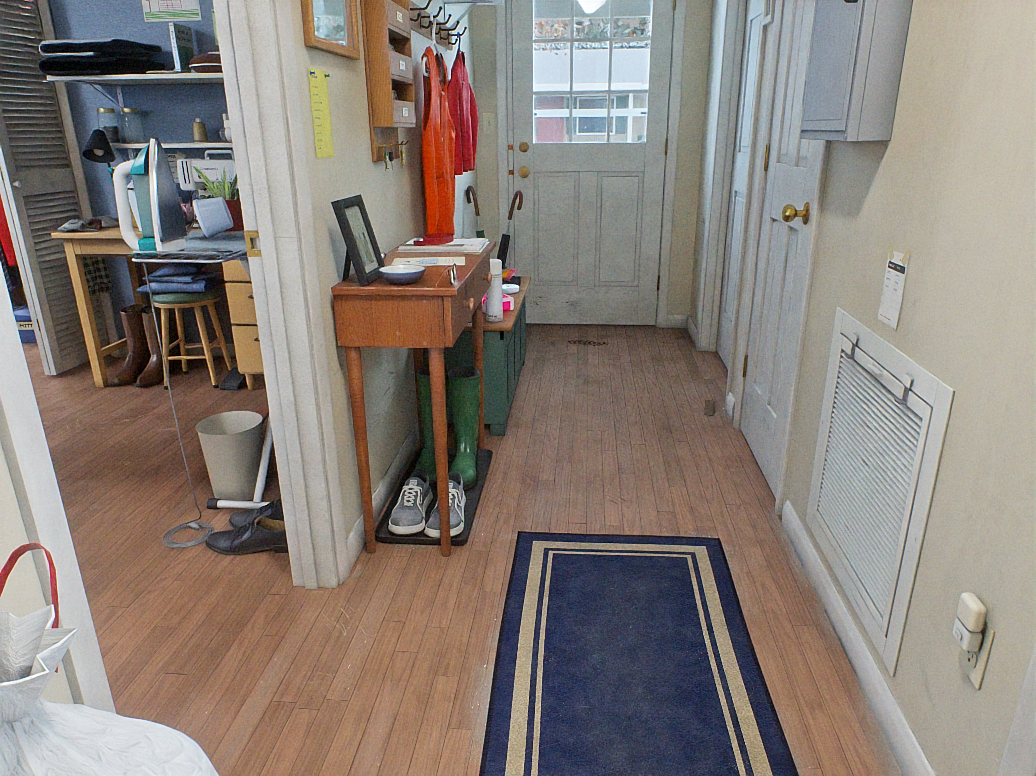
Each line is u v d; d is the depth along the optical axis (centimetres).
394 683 161.4
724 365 373.7
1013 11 109.6
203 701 156.9
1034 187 103.4
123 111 341.8
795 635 175.3
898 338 147.1
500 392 284.6
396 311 183.0
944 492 127.0
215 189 217.8
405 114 227.3
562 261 438.5
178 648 173.0
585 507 235.4
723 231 374.0
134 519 230.8
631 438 287.2
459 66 317.5
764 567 202.4
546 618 181.2
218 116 349.8
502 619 181.0
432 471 248.3
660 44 392.7
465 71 333.0
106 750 58.9
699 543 213.1
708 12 385.3
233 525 223.7
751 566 203.0
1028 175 104.9
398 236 251.5
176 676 164.1
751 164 280.4
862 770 138.5
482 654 170.0
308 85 168.1
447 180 294.9
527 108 410.2
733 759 140.3
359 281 181.3
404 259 218.3
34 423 84.9
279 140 156.0
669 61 395.1
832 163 189.3
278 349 171.6
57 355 363.4
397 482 252.4
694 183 415.6
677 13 385.9
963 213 122.8
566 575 198.5
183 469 264.7
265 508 223.0
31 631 56.5
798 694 157.1
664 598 188.4
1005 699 107.6
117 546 215.9
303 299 167.9
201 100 348.0
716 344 395.9
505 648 170.9
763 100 266.1
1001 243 111.3
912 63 143.6
